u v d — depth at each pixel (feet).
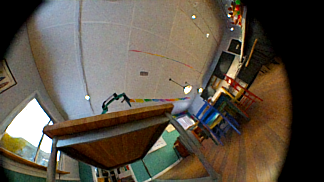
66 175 3.186
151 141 2.766
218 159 2.018
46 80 2.666
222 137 3.706
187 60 7.253
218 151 2.632
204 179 0.871
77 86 4.553
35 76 1.747
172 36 4.553
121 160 3.440
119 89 6.756
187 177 2.702
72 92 4.593
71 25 1.519
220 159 1.884
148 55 5.442
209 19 2.992
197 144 6.085
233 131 2.677
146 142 2.788
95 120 1.027
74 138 0.873
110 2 1.395
